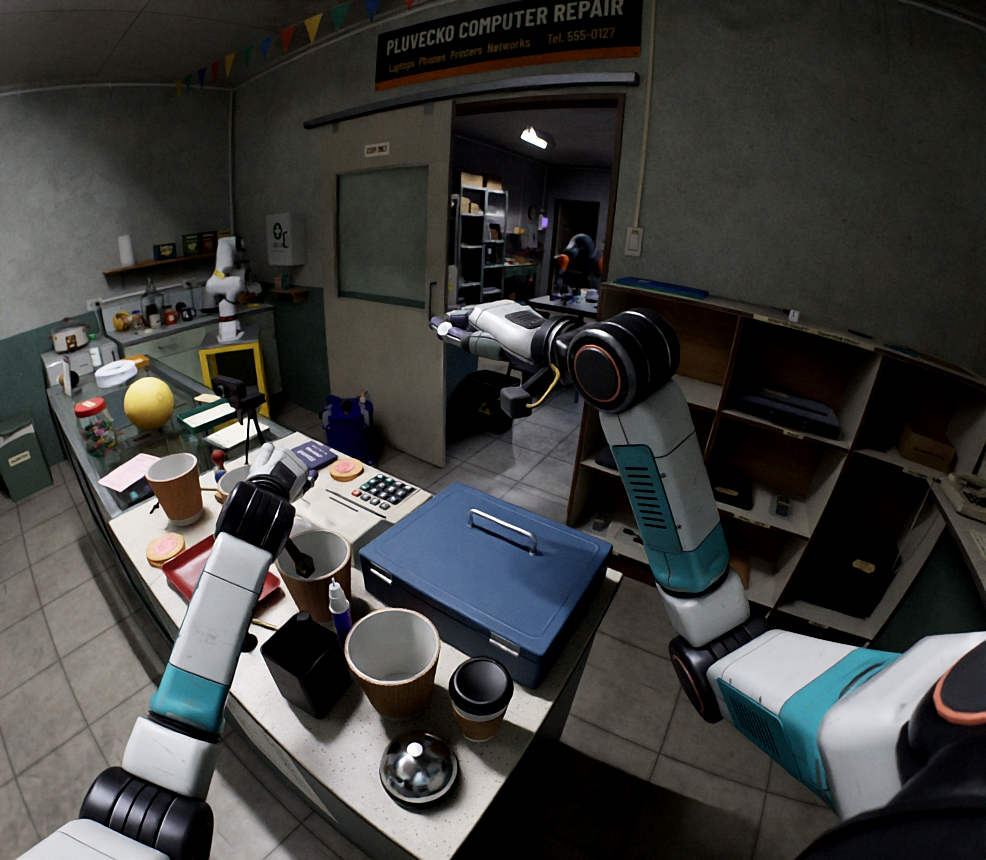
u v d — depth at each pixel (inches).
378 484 32.82
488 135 205.13
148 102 81.48
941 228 40.27
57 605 52.15
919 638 40.78
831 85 41.31
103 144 76.03
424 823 13.35
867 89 38.51
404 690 15.52
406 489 32.59
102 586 59.08
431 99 73.04
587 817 38.96
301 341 122.44
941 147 35.52
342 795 13.93
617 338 12.03
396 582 22.16
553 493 100.11
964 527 30.49
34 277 72.60
